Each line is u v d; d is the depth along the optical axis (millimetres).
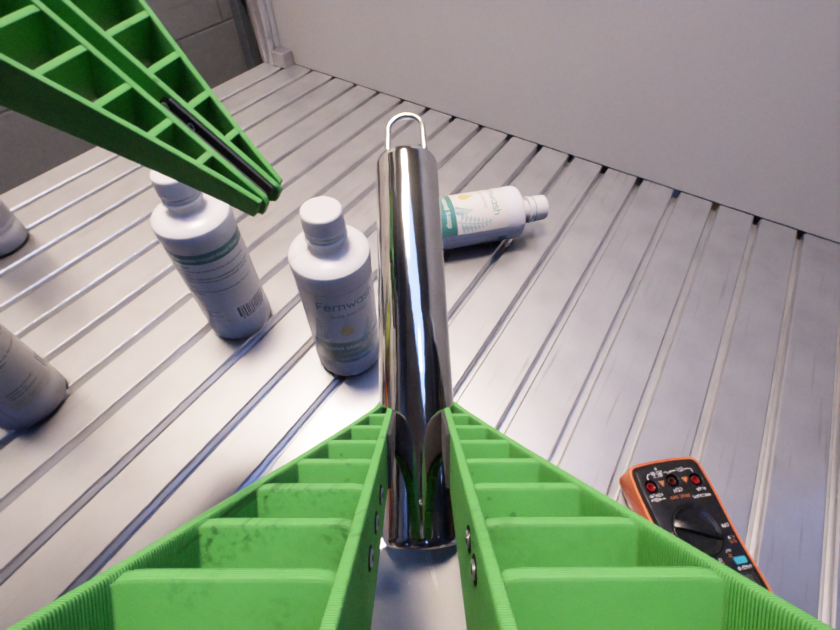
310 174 651
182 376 441
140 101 130
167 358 455
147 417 414
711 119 558
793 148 532
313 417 416
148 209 598
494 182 644
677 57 534
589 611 54
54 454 393
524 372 448
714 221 596
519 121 699
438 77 725
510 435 407
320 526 67
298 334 474
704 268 541
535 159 681
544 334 478
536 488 80
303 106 773
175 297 504
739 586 52
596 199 622
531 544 67
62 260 538
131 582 53
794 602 329
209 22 1619
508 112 699
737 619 52
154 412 417
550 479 89
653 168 635
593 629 54
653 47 541
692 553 58
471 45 661
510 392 434
